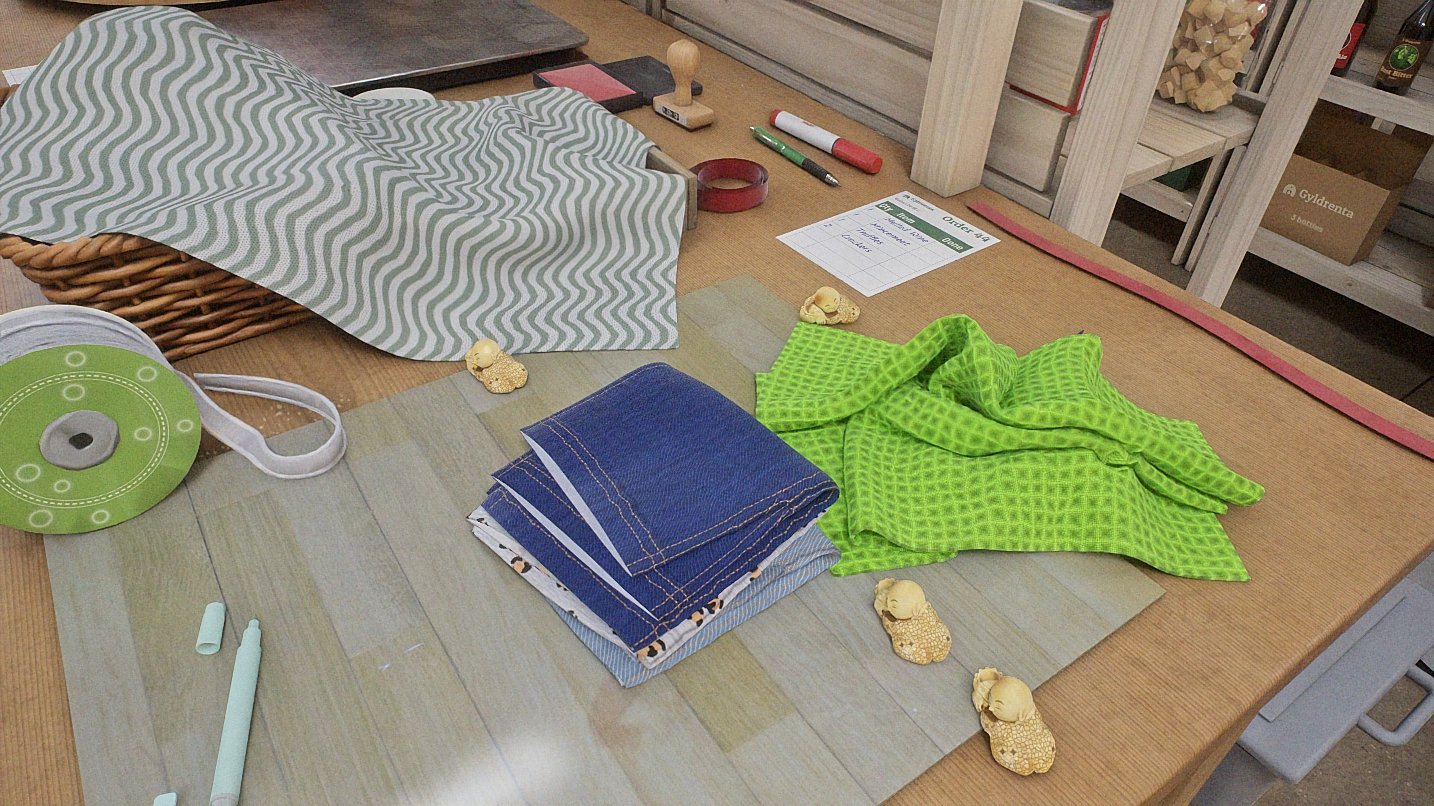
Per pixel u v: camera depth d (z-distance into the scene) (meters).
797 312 0.621
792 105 0.922
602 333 0.592
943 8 0.700
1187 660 0.413
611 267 0.663
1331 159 2.200
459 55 0.921
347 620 0.413
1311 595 0.445
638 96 0.895
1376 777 1.330
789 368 0.559
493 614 0.418
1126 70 0.684
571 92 0.806
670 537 0.414
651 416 0.478
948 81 0.720
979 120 0.736
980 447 0.473
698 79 0.971
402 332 0.573
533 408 0.533
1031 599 0.434
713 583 0.401
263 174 0.557
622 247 0.671
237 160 0.570
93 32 0.583
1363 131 2.138
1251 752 0.825
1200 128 0.911
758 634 0.414
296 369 0.560
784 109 0.913
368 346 0.581
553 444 0.463
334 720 0.374
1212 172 2.307
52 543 0.443
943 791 0.361
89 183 0.540
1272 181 0.956
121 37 0.580
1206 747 0.383
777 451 0.447
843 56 0.917
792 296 0.642
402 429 0.516
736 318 0.613
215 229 0.504
